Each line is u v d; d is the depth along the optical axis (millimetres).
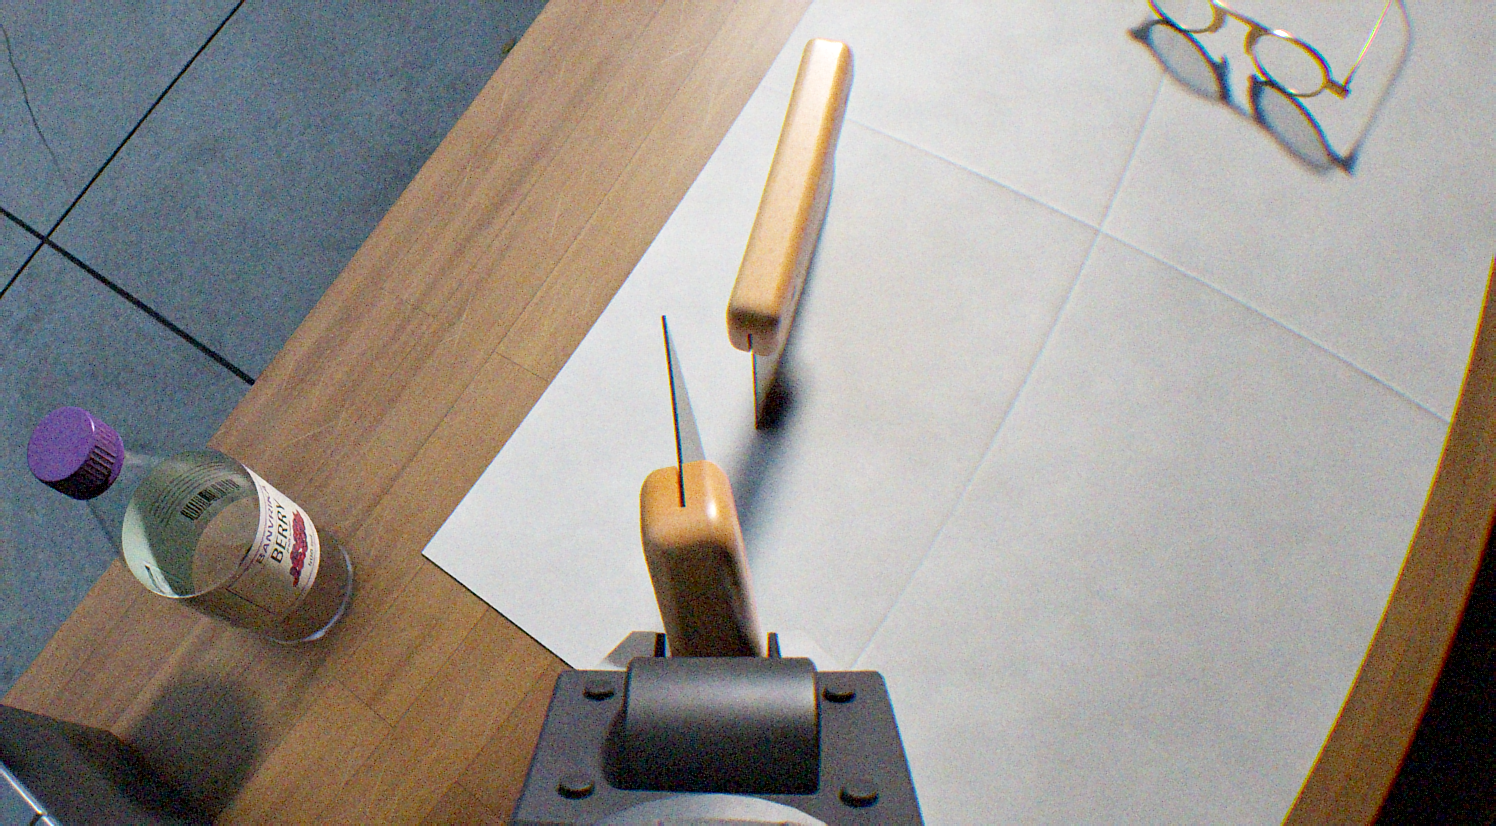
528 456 505
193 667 551
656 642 238
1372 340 292
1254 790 267
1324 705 260
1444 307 272
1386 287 293
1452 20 293
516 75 608
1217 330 340
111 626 589
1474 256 266
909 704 364
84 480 371
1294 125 341
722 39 543
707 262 496
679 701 157
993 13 456
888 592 388
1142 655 316
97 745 510
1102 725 315
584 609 458
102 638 589
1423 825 341
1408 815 350
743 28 538
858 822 130
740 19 542
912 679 368
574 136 569
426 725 474
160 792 499
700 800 135
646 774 154
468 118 613
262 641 538
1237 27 371
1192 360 343
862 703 162
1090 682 324
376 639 506
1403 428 272
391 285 592
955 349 410
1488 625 351
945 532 384
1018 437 380
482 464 517
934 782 345
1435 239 281
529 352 530
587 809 152
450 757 461
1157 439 342
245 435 599
